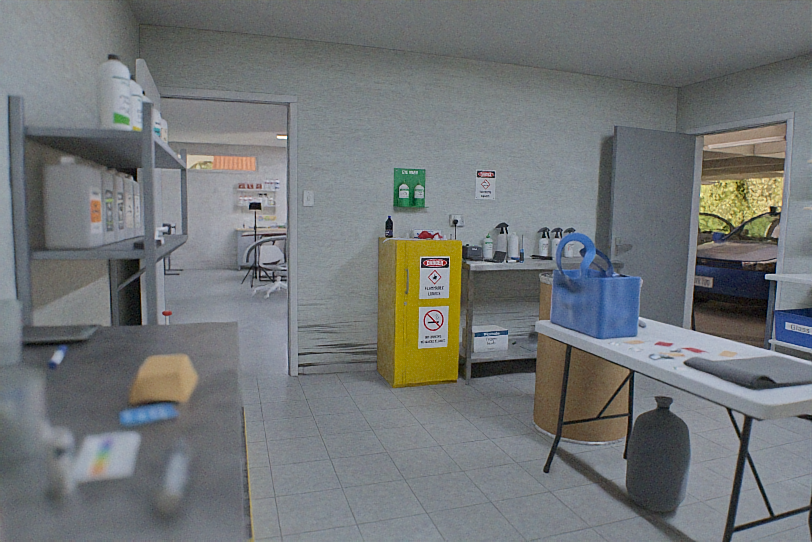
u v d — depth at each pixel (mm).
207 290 8260
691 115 4690
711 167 10960
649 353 1946
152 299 1567
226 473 676
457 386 3837
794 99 3763
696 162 4730
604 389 2820
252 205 8734
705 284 6873
